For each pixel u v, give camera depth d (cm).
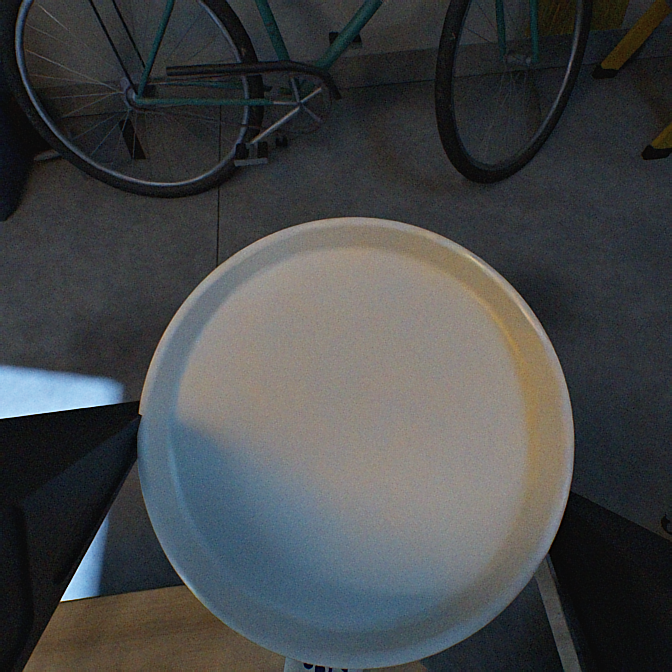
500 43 128.2
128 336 128.5
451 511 9.6
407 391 10.4
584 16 136.5
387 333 10.8
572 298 128.8
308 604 9.3
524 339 10.3
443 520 9.6
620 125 161.4
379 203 148.2
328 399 10.5
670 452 108.1
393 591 9.3
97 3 143.6
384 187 151.5
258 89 127.3
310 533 9.7
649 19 155.1
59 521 7.0
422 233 10.7
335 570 9.4
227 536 9.7
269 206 149.4
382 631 9.0
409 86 175.9
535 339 9.9
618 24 150.3
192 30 153.3
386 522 9.6
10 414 118.9
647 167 151.4
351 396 10.4
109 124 171.2
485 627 9.1
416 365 10.6
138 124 171.4
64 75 161.4
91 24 148.5
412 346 10.7
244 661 30.7
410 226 10.8
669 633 6.9
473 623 8.4
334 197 150.2
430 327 10.8
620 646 7.9
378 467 10.0
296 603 9.3
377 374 10.6
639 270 132.4
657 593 7.3
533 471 9.8
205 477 10.1
